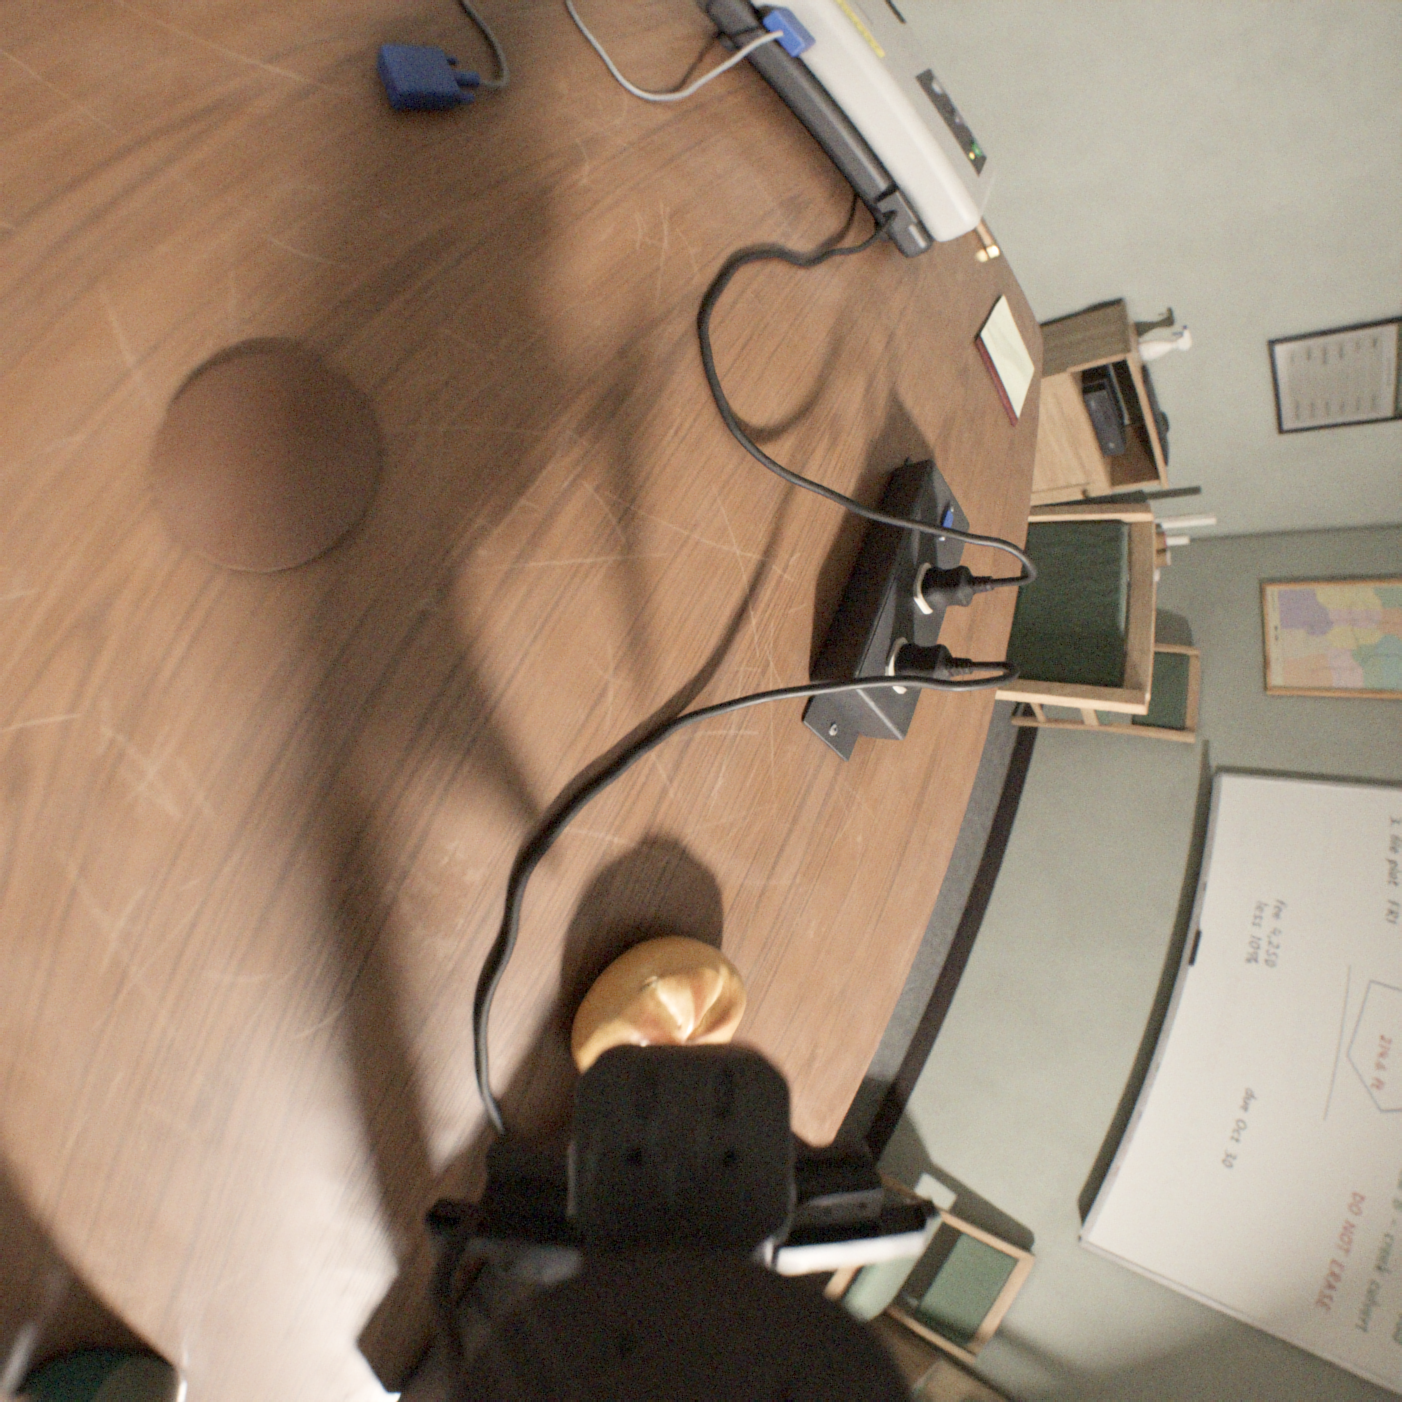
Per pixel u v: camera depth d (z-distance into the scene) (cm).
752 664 33.5
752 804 34.0
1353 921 104.8
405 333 20.0
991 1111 162.7
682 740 30.5
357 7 14.3
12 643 11.5
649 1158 9.4
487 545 23.4
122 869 14.3
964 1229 133.8
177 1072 14.8
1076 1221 118.7
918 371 45.9
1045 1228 123.6
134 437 13.8
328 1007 19.3
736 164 31.2
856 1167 14.6
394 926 21.3
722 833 32.6
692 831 31.2
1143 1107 124.7
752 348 32.6
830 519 37.6
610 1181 9.1
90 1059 12.6
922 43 99.9
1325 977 104.4
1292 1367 51.8
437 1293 10.0
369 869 20.7
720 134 30.1
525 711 24.9
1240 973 126.6
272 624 18.0
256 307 15.8
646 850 29.3
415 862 21.9
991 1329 107.5
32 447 11.2
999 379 57.9
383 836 21.1
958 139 34.1
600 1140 9.5
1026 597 99.9
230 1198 15.2
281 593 18.2
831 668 35.4
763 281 33.1
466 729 23.3
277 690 18.3
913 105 29.2
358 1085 19.8
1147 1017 143.6
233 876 17.2
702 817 31.6
